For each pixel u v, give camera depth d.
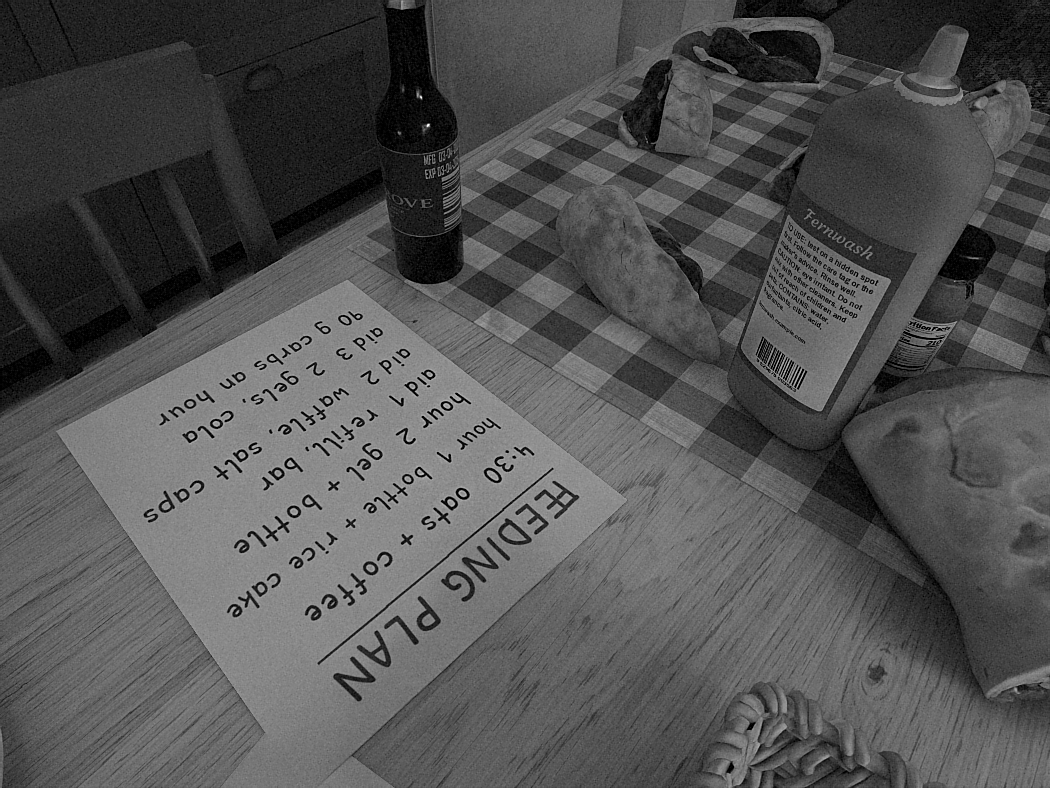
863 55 2.695
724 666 0.340
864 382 0.380
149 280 1.497
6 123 0.456
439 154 0.453
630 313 0.495
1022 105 0.667
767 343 0.405
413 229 0.491
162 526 0.384
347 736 0.314
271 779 0.303
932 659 0.345
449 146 0.456
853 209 0.322
